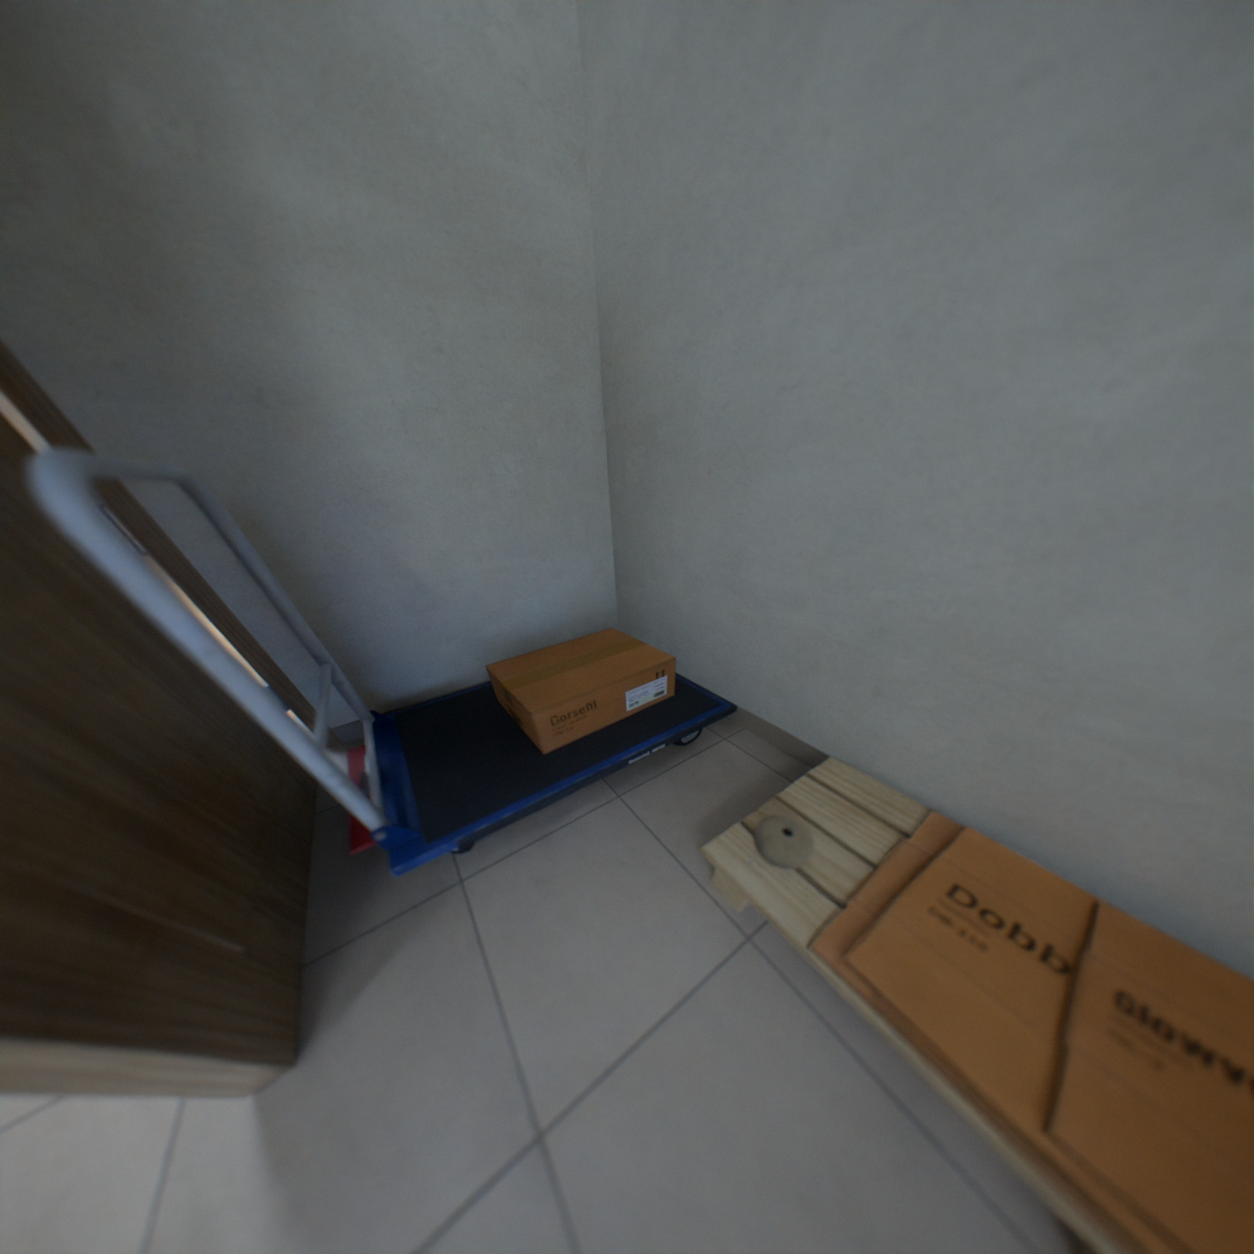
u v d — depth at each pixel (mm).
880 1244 314
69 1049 260
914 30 338
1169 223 283
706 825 696
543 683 737
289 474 658
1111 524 362
